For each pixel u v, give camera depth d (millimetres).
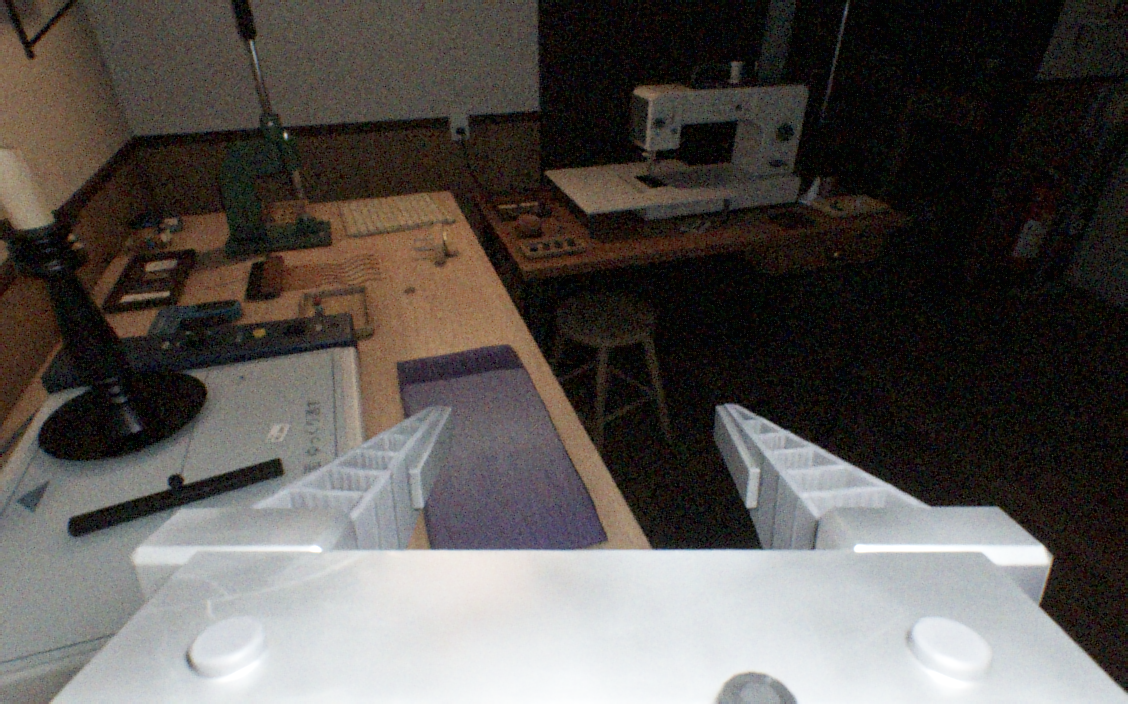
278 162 1199
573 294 2108
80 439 670
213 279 1142
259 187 1668
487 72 1699
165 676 53
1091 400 2183
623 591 63
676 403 2154
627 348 2186
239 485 609
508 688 52
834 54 1908
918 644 54
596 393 1730
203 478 625
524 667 54
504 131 1797
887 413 2114
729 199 1540
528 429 760
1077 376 2309
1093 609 1478
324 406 726
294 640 57
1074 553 1617
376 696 51
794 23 1860
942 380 2282
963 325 2628
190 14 1430
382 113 1669
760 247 1499
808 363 2373
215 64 1495
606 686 52
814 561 67
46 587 516
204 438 676
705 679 52
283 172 1667
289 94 1577
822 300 2814
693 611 60
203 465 641
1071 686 51
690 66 1821
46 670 462
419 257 1231
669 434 1971
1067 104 2438
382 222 1357
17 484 616
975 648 53
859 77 4213
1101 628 1436
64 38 1229
